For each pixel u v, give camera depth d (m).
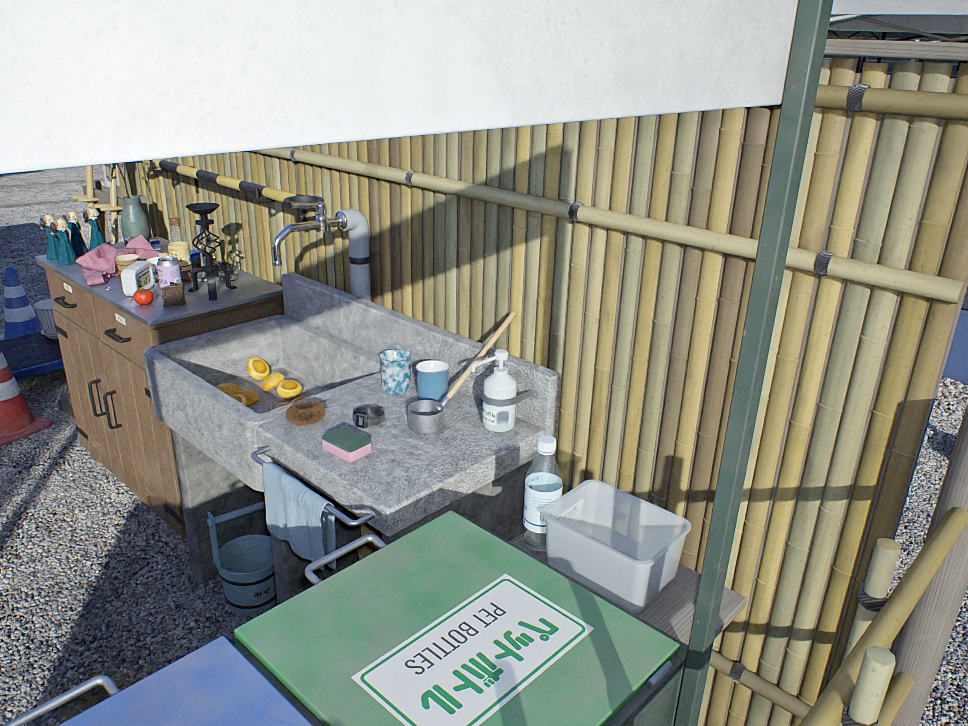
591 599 1.138
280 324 2.417
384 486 1.531
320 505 1.518
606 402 1.808
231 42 0.343
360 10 0.386
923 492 3.062
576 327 1.803
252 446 1.803
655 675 1.007
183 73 0.332
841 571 1.498
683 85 0.625
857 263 1.306
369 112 0.408
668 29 0.587
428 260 2.105
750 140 1.395
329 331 2.306
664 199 1.556
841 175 1.308
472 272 1.997
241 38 0.346
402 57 0.414
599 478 1.893
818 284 1.387
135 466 2.671
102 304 2.465
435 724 0.922
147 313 2.251
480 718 0.932
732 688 1.778
